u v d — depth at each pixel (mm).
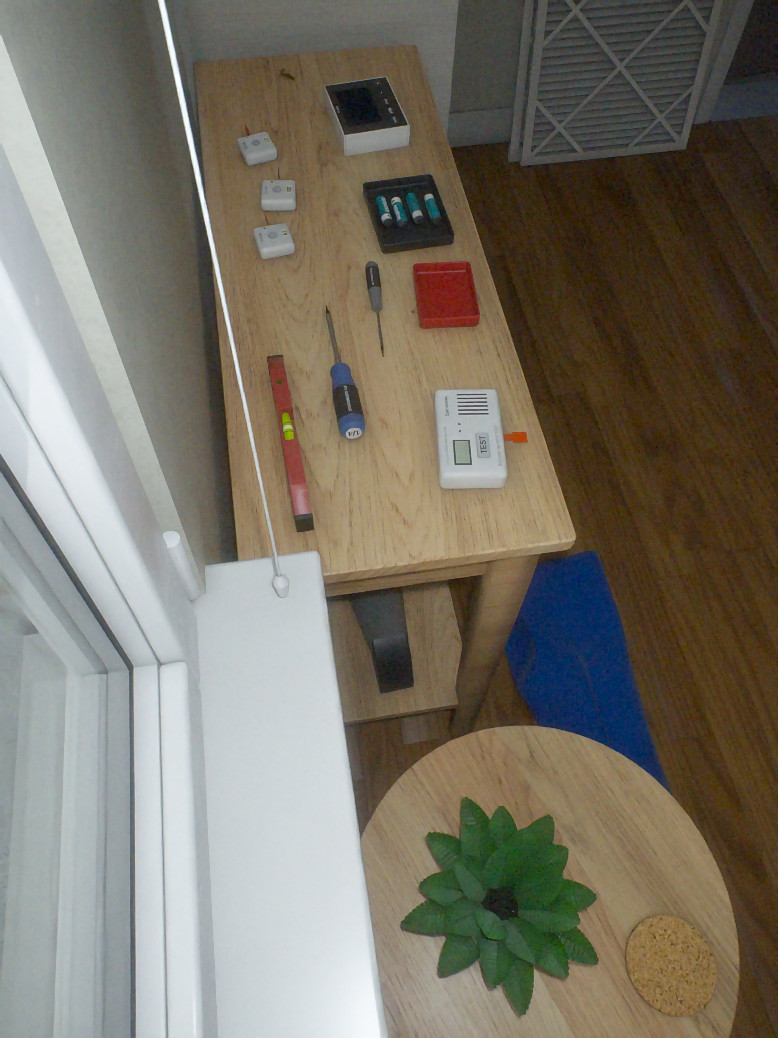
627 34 2293
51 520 430
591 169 2499
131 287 555
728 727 1632
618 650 1628
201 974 500
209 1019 507
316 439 982
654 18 2266
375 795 1557
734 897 1477
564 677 1584
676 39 2322
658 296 2231
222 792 646
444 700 1444
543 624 1665
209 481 887
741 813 1550
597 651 1640
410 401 1013
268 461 965
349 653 1486
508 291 2234
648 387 2070
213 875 616
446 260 1140
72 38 474
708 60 2459
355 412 961
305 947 593
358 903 608
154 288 665
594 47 2300
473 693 1375
